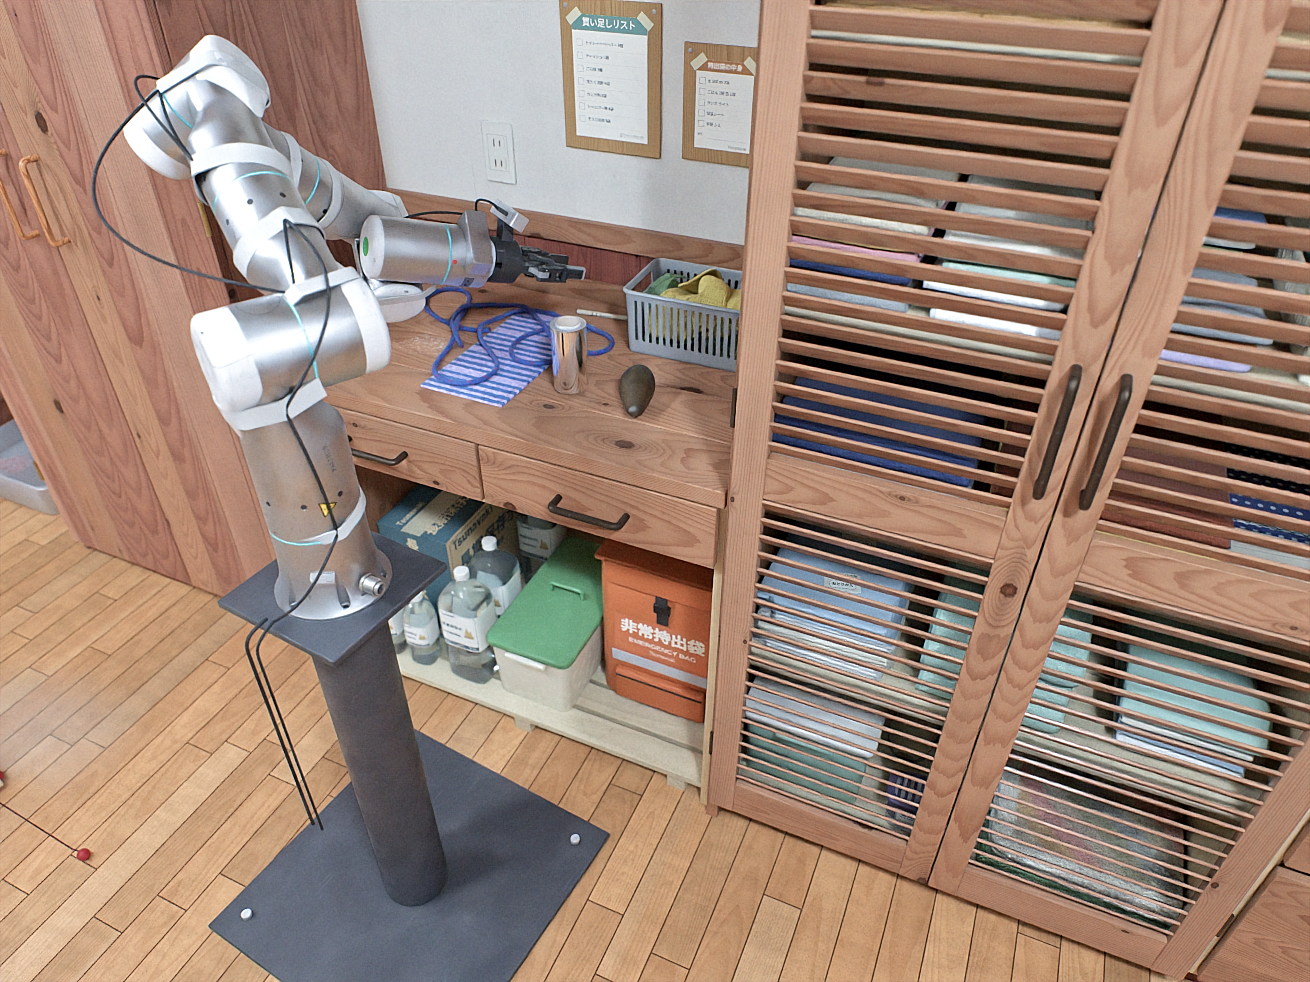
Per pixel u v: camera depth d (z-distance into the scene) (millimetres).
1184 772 1391
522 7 1641
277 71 1641
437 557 2012
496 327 1815
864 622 1493
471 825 1821
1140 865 1613
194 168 1090
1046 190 1234
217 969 1602
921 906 1697
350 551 1194
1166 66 835
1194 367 971
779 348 1181
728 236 1721
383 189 1978
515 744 1997
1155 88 848
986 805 1468
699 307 1609
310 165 1347
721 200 1687
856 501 1248
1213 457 1018
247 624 2294
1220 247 1191
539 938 1646
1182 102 845
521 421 1532
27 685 2129
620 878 1743
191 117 1157
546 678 1945
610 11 1574
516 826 1820
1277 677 1130
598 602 2029
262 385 1012
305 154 1346
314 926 1653
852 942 1643
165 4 1410
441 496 2111
